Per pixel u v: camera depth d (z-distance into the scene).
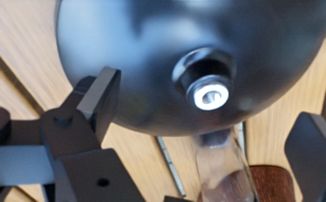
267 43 0.158
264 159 0.300
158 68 0.158
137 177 0.294
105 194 0.057
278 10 0.148
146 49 0.150
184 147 0.268
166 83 0.165
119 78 0.121
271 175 0.300
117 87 0.121
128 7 0.139
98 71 0.165
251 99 0.190
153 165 0.282
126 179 0.061
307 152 0.113
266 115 0.250
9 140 0.078
